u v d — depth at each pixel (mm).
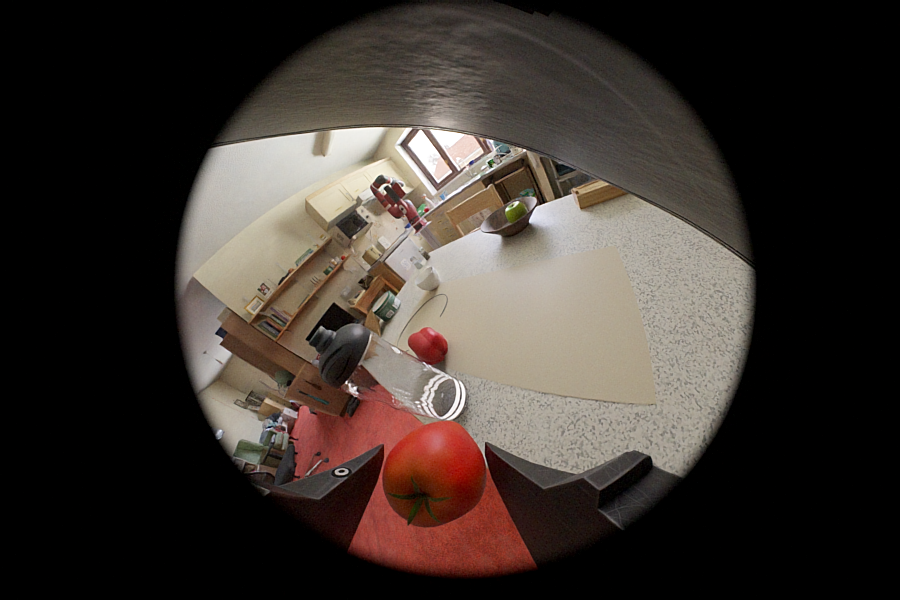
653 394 99
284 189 1155
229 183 534
